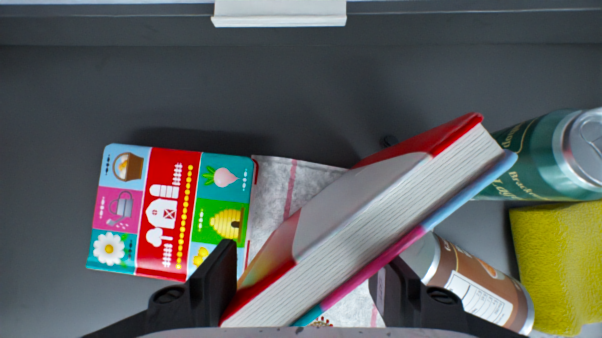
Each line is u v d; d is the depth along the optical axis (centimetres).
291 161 30.3
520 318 21.4
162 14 26.3
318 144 30.6
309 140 30.7
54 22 28.1
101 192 28.7
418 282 8.4
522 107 29.5
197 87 31.9
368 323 28.8
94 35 30.5
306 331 5.4
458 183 9.8
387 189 9.6
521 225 27.6
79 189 32.0
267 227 30.1
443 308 7.2
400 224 9.8
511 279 23.7
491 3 24.4
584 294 27.2
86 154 32.2
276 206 30.1
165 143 31.7
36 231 32.0
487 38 28.9
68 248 31.7
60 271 31.6
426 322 6.6
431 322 6.6
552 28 26.8
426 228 9.4
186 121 31.7
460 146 9.9
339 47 31.2
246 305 9.8
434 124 30.0
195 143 31.5
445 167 9.8
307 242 9.9
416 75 30.4
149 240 27.9
